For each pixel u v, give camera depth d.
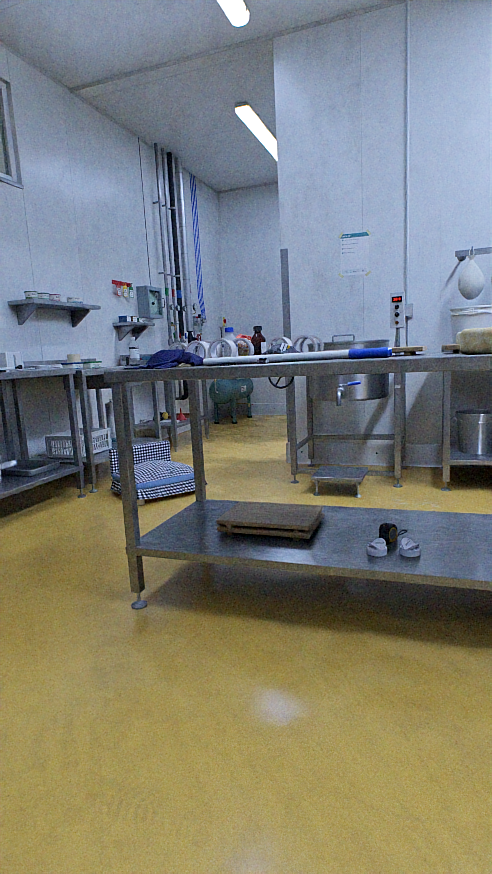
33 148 3.988
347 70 3.632
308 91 3.742
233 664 1.543
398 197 3.666
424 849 0.948
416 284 3.727
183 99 4.650
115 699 1.412
